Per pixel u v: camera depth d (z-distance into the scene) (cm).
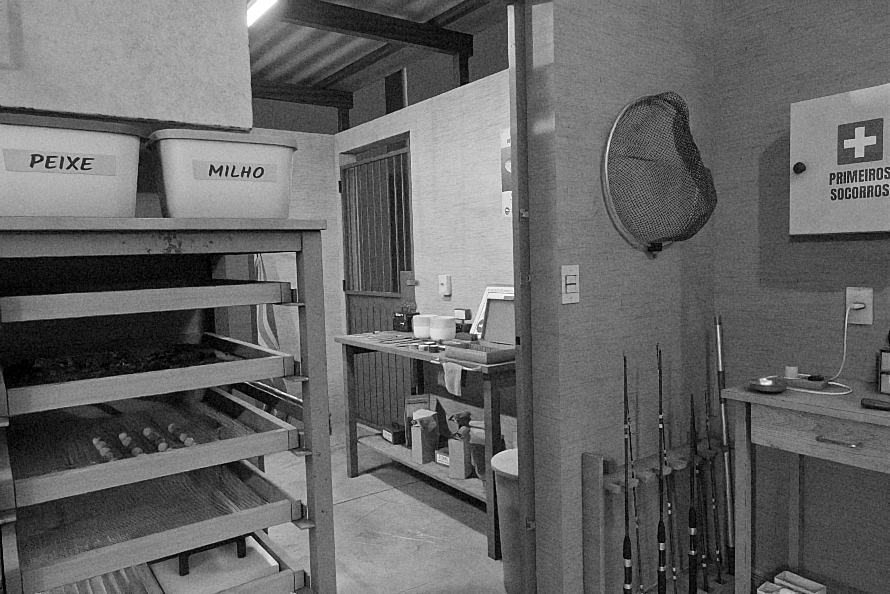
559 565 200.4
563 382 196.2
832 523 213.8
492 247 346.8
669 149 223.2
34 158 74.1
